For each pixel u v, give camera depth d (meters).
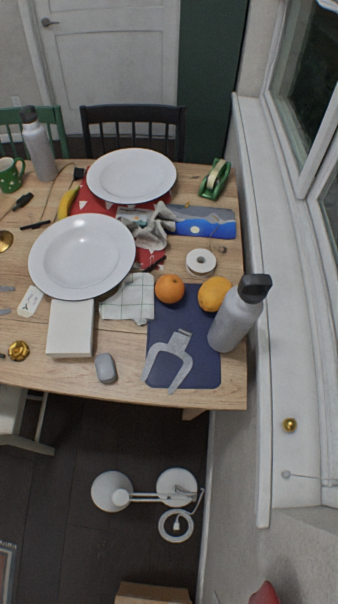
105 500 0.800
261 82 1.147
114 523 1.067
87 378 0.653
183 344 0.691
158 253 0.823
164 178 0.922
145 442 1.245
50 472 1.166
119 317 0.727
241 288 0.479
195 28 1.016
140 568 0.969
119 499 0.765
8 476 1.144
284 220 0.824
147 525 1.065
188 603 0.787
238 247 0.836
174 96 2.034
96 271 0.779
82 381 0.649
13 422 0.862
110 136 2.362
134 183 0.952
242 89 1.190
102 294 0.701
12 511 1.066
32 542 1.003
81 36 1.664
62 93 2.047
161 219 0.862
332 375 0.569
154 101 2.092
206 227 0.867
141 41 1.691
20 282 0.776
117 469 1.184
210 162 1.634
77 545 1.011
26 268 0.799
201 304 0.704
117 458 1.212
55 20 1.551
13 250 0.831
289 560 0.353
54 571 0.944
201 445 1.238
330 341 0.607
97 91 2.039
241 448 0.753
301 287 0.714
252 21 0.922
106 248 0.813
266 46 1.003
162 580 0.943
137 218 0.879
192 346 0.691
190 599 0.897
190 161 1.643
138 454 1.219
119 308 0.737
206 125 1.432
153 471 1.182
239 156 1.088
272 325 0.664
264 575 0.419
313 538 0.312
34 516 1.063
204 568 0.911
